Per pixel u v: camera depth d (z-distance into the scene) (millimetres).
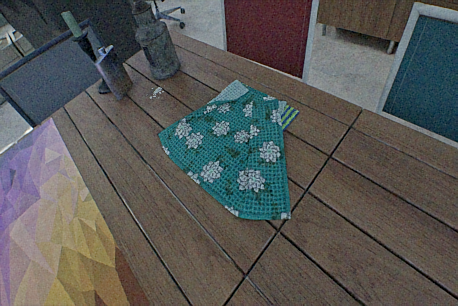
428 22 565
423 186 417
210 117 631
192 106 686
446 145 453
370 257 370
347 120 539
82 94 870
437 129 655
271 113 584
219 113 633
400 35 1624
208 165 538
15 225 559
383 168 453
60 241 507
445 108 619
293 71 934
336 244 392
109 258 461
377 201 419
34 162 689
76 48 1045
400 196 417
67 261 475
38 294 445
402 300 330
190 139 598
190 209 489
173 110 694
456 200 391
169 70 795
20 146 757
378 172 451
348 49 1929
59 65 1023
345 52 1914
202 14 2963
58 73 1030
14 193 630
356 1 1706
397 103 705
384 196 422
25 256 503
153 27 712
